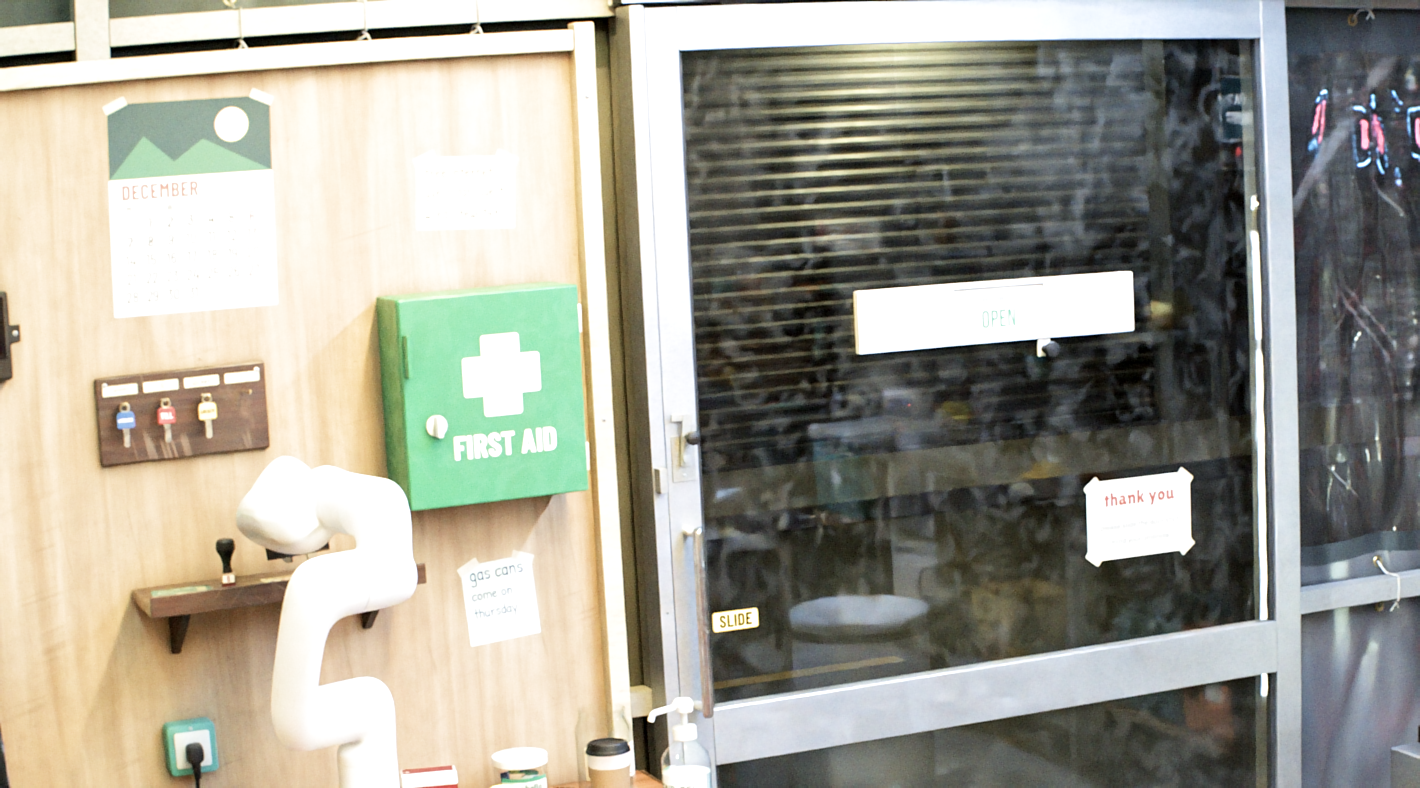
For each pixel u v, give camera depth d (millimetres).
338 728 3185
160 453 3416
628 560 3858
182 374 3414
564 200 3642
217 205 3410
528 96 3592
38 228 3299
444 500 3509
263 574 3506
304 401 3512
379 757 3234
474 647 3684
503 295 3502
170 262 3392
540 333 3535
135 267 3371
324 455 3538
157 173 3364
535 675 3734
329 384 3525
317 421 3526
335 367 3526
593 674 3776
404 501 3142
